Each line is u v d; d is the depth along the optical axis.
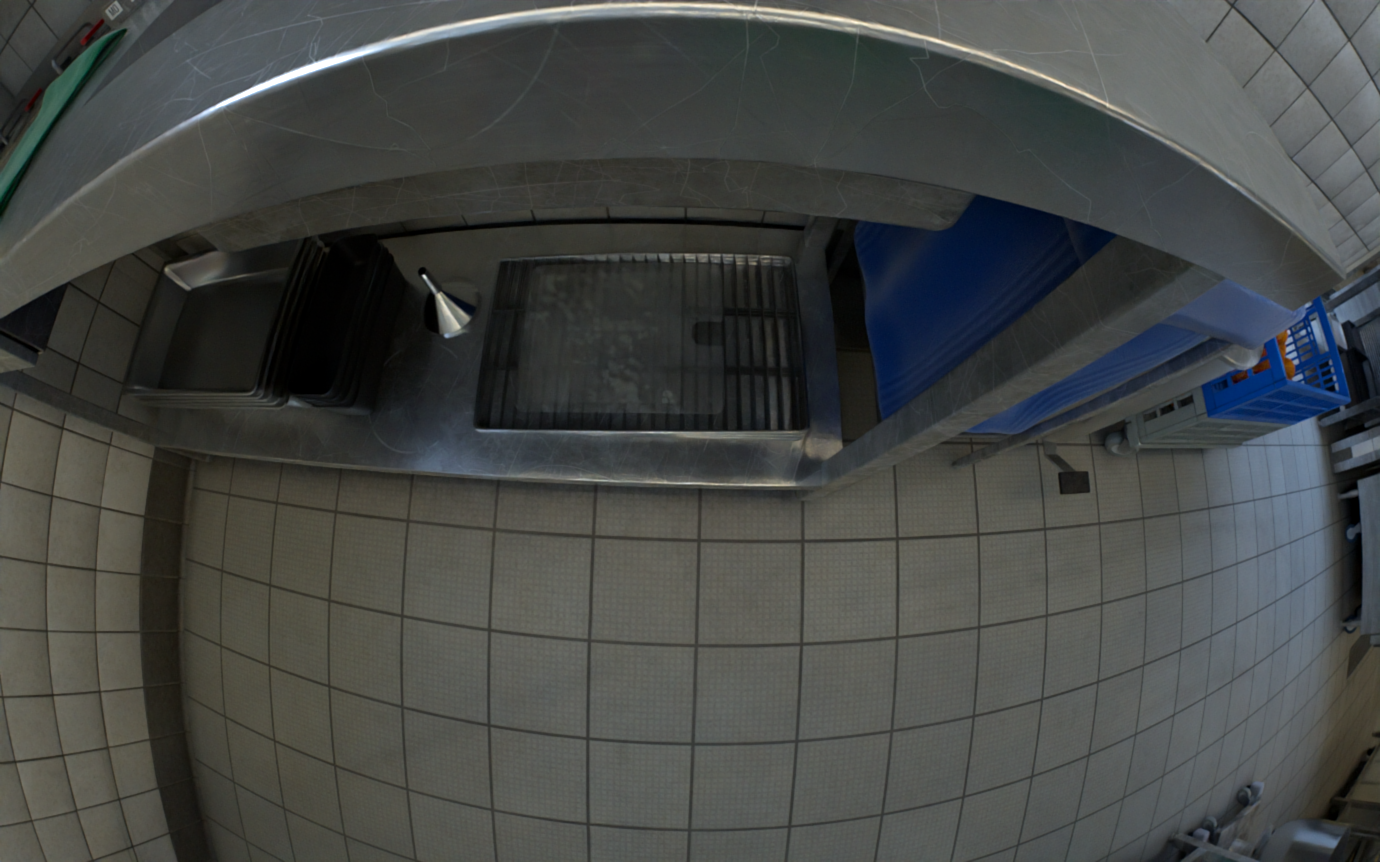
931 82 0.071
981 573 0.889
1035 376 0.269
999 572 0.888
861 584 0.890
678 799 0.774
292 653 0.827
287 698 0.795
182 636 0.807
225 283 0.766
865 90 0.076
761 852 0.736
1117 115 0.063
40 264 0.082
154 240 0.099
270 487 0.931
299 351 0.662
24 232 0.065
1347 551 0.792
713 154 0.098
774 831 0.750
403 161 0.094
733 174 0.226
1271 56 0.207
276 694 0.795
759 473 0.748
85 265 0.096
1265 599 0.804
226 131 0.071
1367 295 0.718
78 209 0.069
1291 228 0.063
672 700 0.832
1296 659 0.708
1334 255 0.063
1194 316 0.242
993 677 0.826
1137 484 0.933
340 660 0.831
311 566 0.885
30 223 0.066
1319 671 0.658
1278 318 0.203
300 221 0.238
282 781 0.729
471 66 0.072
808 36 0.066
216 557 0.877
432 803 0.752
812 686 0.837
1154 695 0.772
